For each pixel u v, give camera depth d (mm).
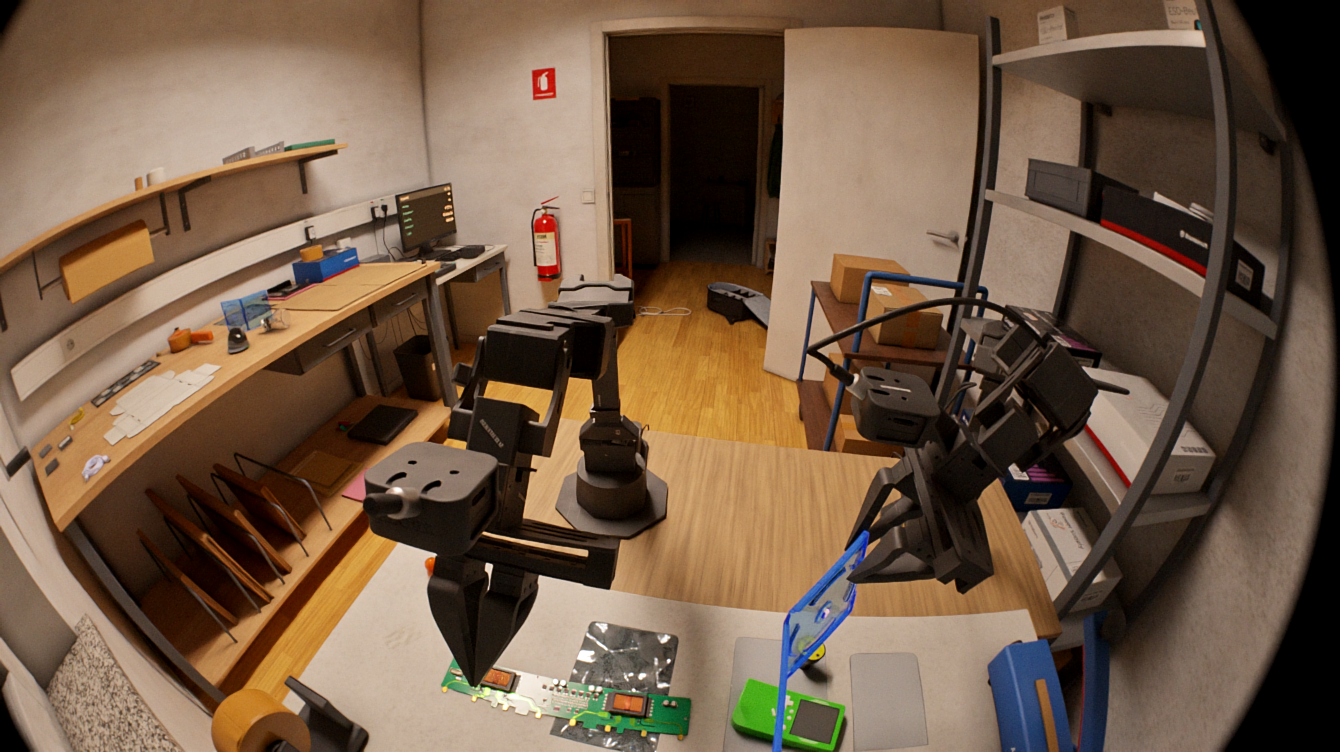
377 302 1610
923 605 583
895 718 381
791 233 2406
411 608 554
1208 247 268
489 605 226
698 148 7267
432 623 536
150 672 505
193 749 297
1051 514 803
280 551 1354
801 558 706
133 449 660
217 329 1337
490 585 235
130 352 1043
